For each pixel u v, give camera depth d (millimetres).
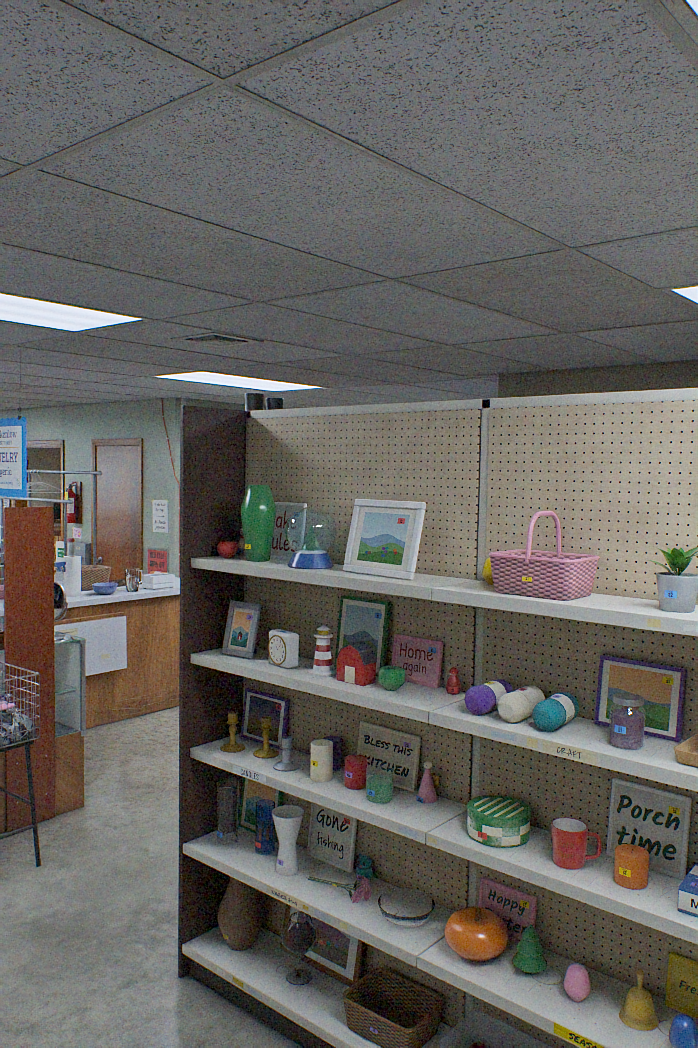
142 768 5089
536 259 2369
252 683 3097
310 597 2887
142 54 1236
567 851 2088
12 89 1358
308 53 1225
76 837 4123
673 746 2015
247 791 3095
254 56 1236
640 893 1981
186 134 1528
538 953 2207
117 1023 2746
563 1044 2319
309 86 1330
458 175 1712
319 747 2644
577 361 4439
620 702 1989
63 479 8240
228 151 1606
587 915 2258
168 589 6313
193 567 2909
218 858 2852
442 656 2536
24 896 3547
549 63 1241
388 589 2350
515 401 2350
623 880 2006
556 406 2261
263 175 1732
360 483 2721
